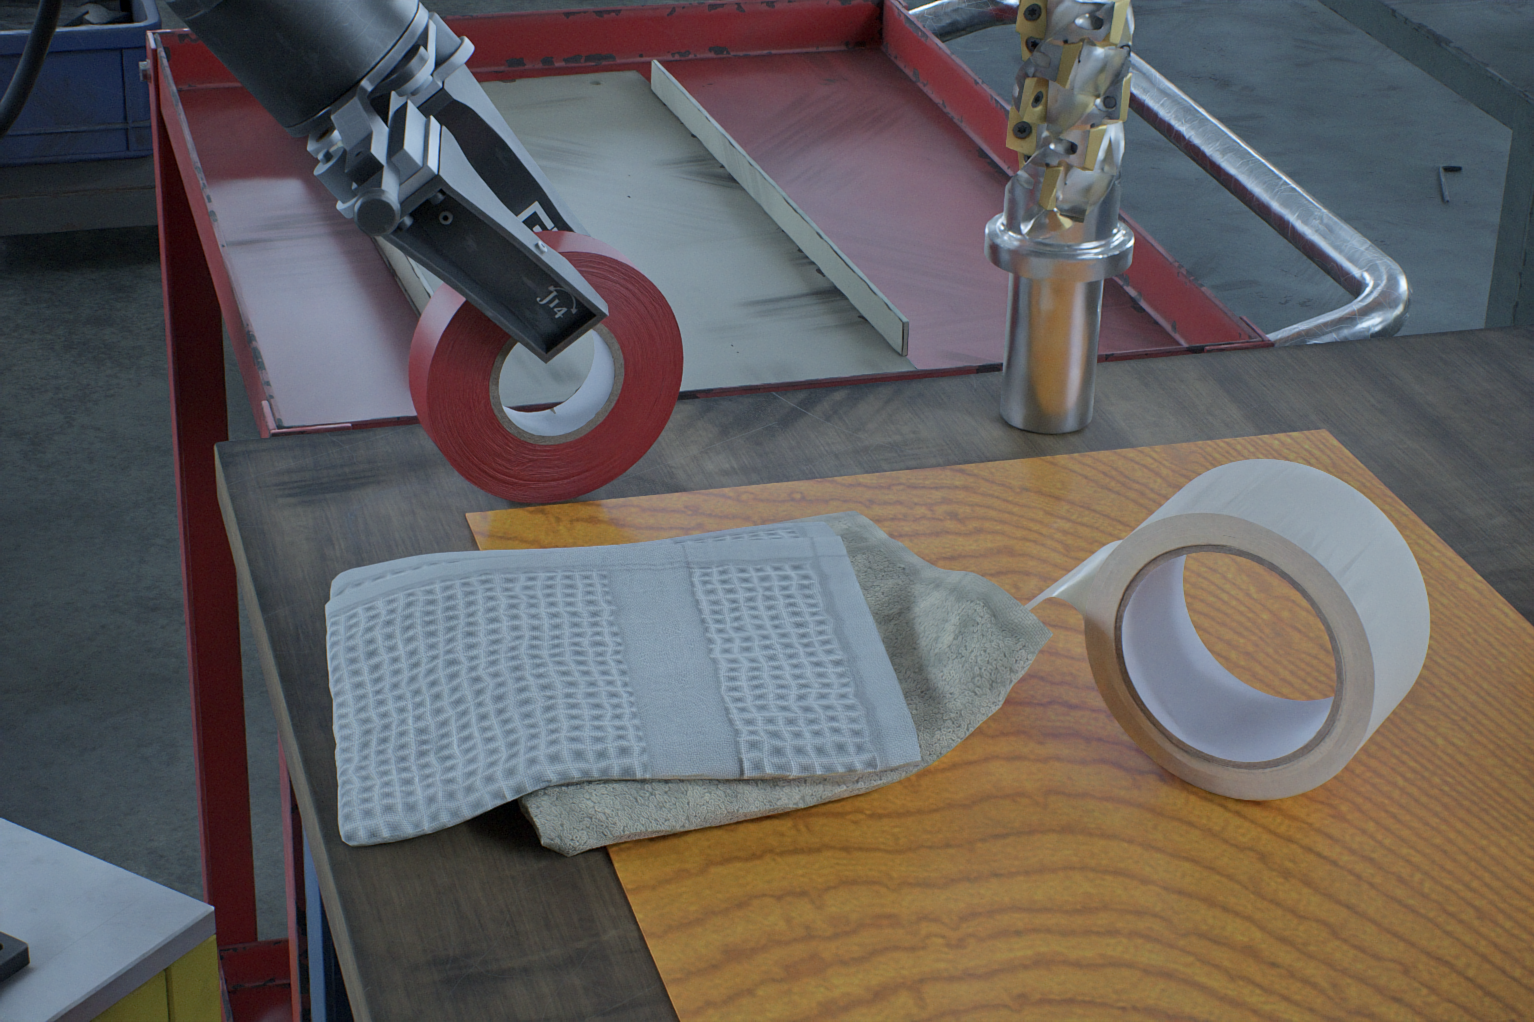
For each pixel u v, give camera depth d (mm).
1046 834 790
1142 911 758
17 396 3072
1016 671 801
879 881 768
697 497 967
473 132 942
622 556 872
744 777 777
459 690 811
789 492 972
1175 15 3754
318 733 829
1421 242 3057
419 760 792
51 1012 1338
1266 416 1039
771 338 1291
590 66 1638
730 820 782
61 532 2799
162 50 1544
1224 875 774
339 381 1248
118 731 2476
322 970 1029
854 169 1500
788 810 789
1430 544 950
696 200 1442
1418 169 3258
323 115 880
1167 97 1487
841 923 750
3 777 2406
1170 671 826
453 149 887
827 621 838
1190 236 3055
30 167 3266
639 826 771
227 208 1427
